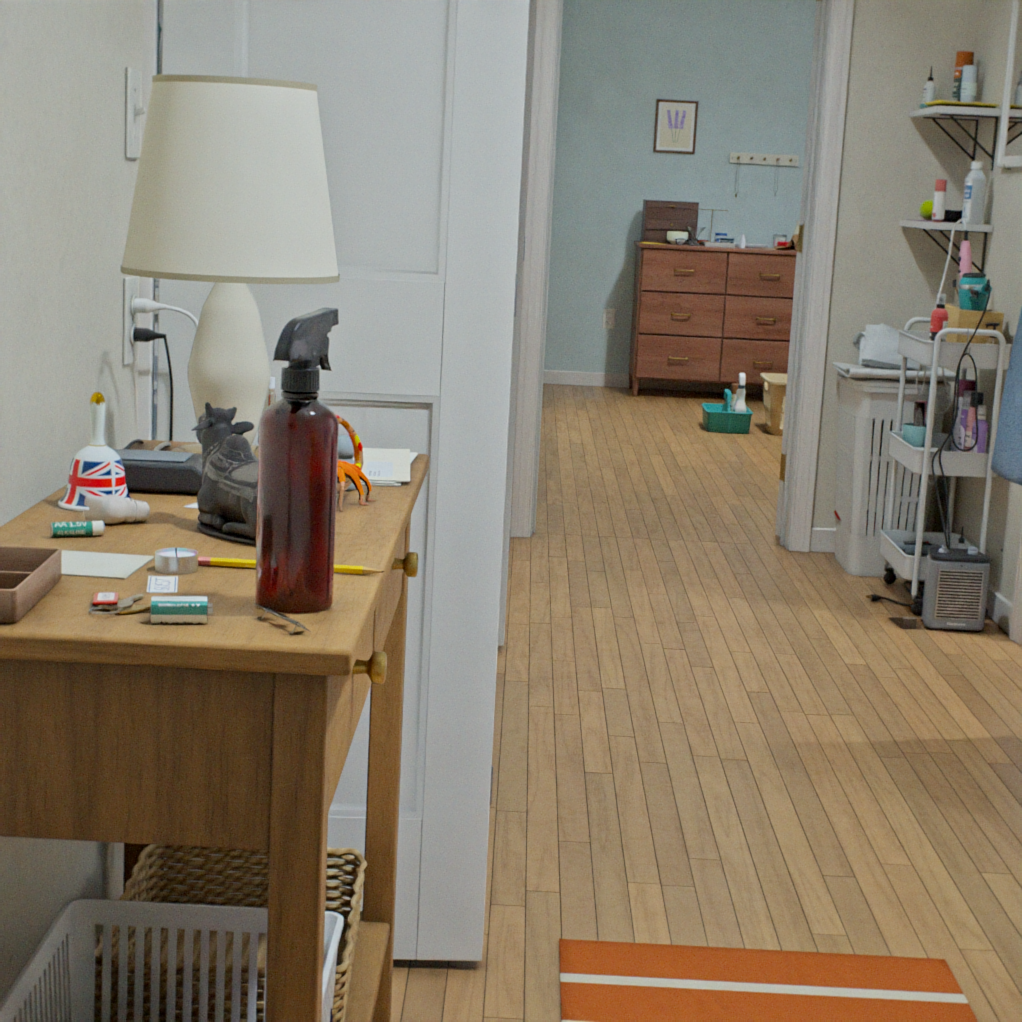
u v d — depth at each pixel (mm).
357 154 2422
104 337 2239
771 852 3173
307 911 1405
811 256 5726
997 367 4921
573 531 6032
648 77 10157
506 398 2483
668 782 3521
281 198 2032
